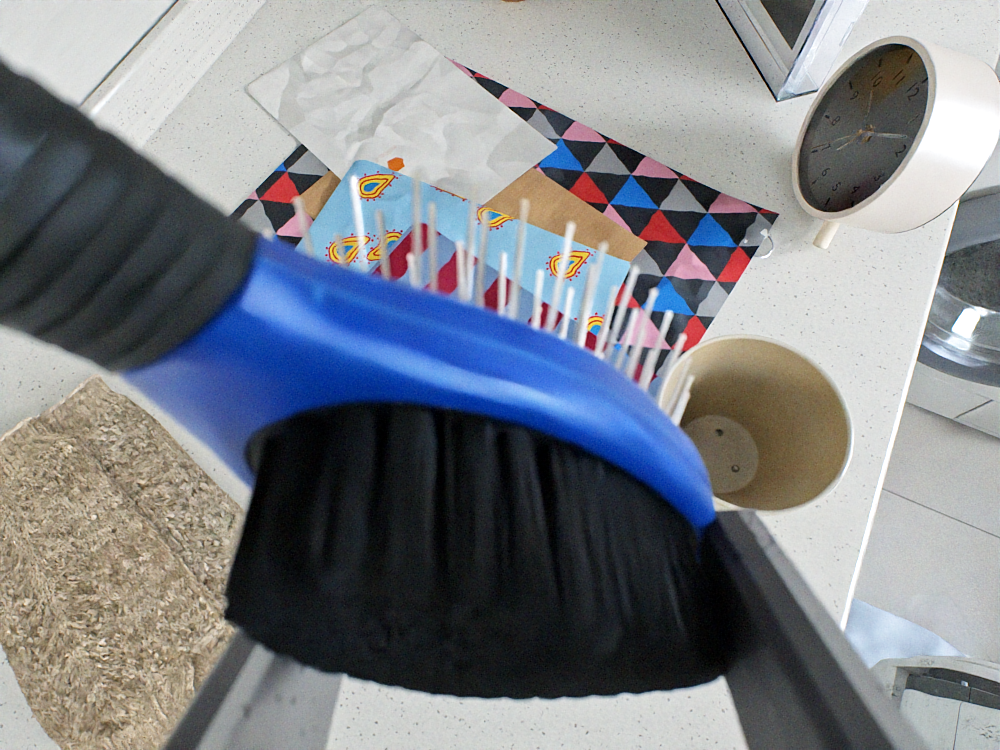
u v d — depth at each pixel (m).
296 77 0.524
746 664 0.091
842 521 0.380
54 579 0.368
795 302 0.435
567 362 0.078
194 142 0.503
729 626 0.098
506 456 0.075
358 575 0.061
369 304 0.066
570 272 0.445
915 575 1.218
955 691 0.558
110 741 0.342
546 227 0.461
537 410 0.074
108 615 0.360
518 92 0.512
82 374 0.430
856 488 0.387
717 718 0.343
